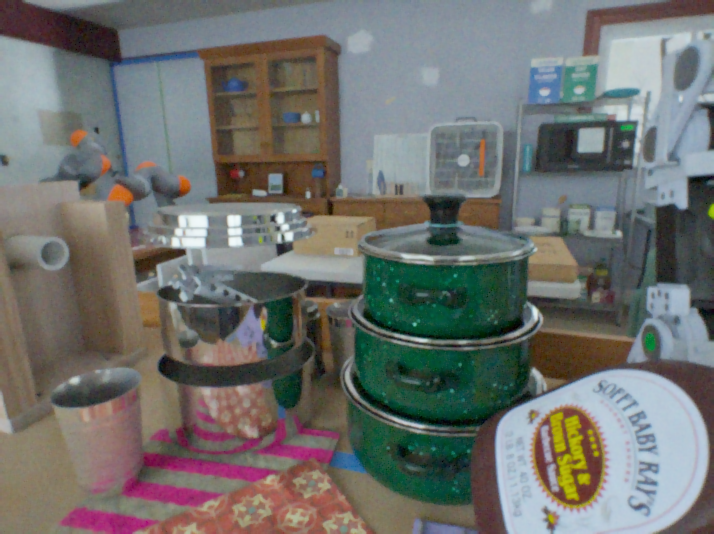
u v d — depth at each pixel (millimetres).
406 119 3657
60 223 670
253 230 433
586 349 651
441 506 409
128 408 410
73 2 3544
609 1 3044
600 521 215
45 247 618
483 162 3207
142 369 689
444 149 3281
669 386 227
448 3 3359
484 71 3390
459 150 3358
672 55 408
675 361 237
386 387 406
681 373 227
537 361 681
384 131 3737
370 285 418
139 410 429
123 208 671
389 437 403
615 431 231
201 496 421
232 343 449
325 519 393
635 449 219
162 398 491
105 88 4405
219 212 427
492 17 3289
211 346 447
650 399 229
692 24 2974
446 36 3417
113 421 399
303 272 1770
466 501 398
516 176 2999
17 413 538
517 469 261
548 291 1489
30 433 532
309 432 515
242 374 636
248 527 383
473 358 374
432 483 394
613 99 2725
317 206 3631
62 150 4015
